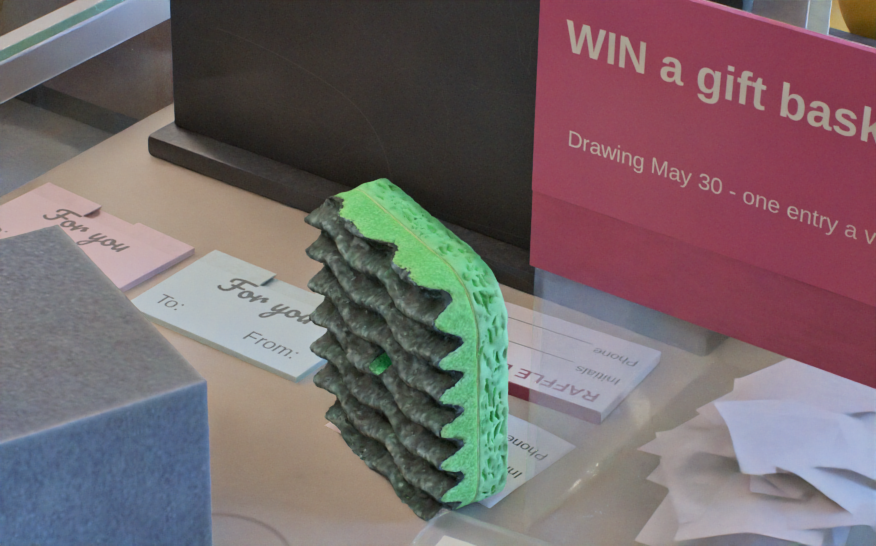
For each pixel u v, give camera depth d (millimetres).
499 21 1011
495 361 863
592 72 779
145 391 830
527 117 1024
